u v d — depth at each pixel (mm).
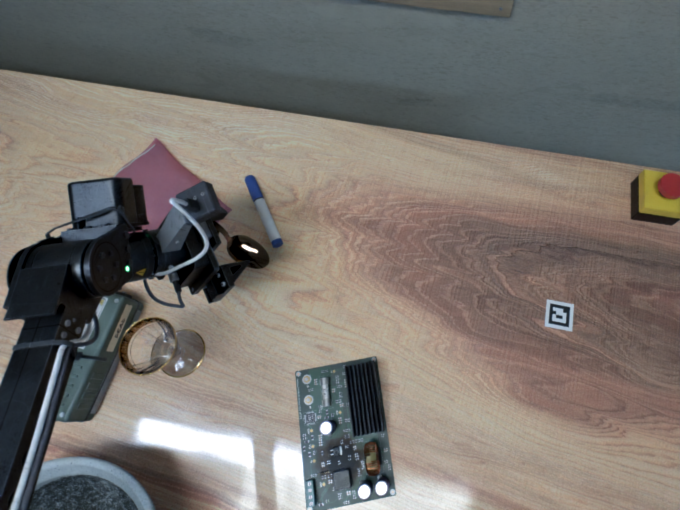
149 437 677
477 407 692
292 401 695
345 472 646
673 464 664
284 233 793
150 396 697
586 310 745
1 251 782
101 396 687
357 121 1348
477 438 676
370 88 1193
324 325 736
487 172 837
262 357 718
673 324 737
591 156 1324
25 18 1151
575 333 731
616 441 675
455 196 819
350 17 978
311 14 987
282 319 740
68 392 644
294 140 861
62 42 1219
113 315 683
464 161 845
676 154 1249
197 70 1239
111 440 675
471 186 826
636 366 713
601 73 1013
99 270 457
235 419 686
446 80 1117
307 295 754
